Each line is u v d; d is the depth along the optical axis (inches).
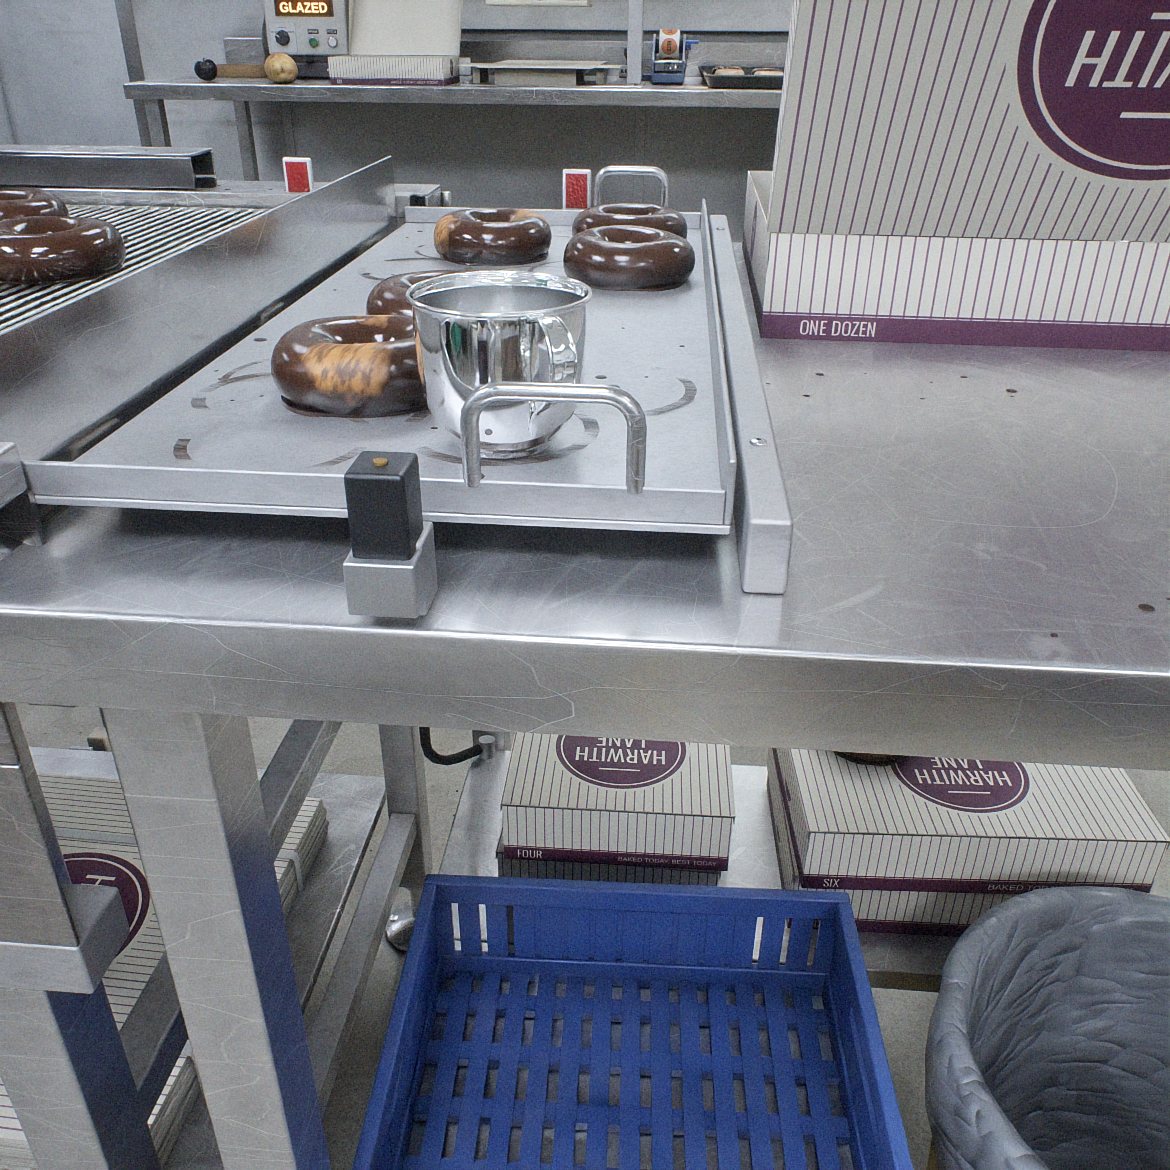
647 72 129.72
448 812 60.86
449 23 113.90
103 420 18.18
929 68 21.14
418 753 47.43
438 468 16.57
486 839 42.64
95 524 16.46
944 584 14.88
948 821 35.84
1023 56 20.75
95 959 17.89
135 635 14.07
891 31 20.53
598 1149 30.46
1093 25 20.08
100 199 37.48
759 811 44.27
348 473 12.74
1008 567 15.36
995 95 21.53
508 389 13.99
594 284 27.72
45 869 16.46
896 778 37.88
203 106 138.88
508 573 15.09
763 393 18.84
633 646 13.46
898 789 37.33
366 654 13.88
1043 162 22.82
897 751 13.88
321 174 141.77
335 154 140.35
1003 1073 35.98
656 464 16.78
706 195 138.66
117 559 15.40
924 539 16.18
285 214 26.21
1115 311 25.29
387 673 14.00
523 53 129.93
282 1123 20.00
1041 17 20.03
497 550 15.74
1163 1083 34.71
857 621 13.94
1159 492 17.88
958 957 30.95
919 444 19.84
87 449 17.72
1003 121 22.04
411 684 14.06
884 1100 27.32
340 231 30.59
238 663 14.15
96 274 26.82
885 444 19.83
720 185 137.90
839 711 13.65
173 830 16.44
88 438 17.73
